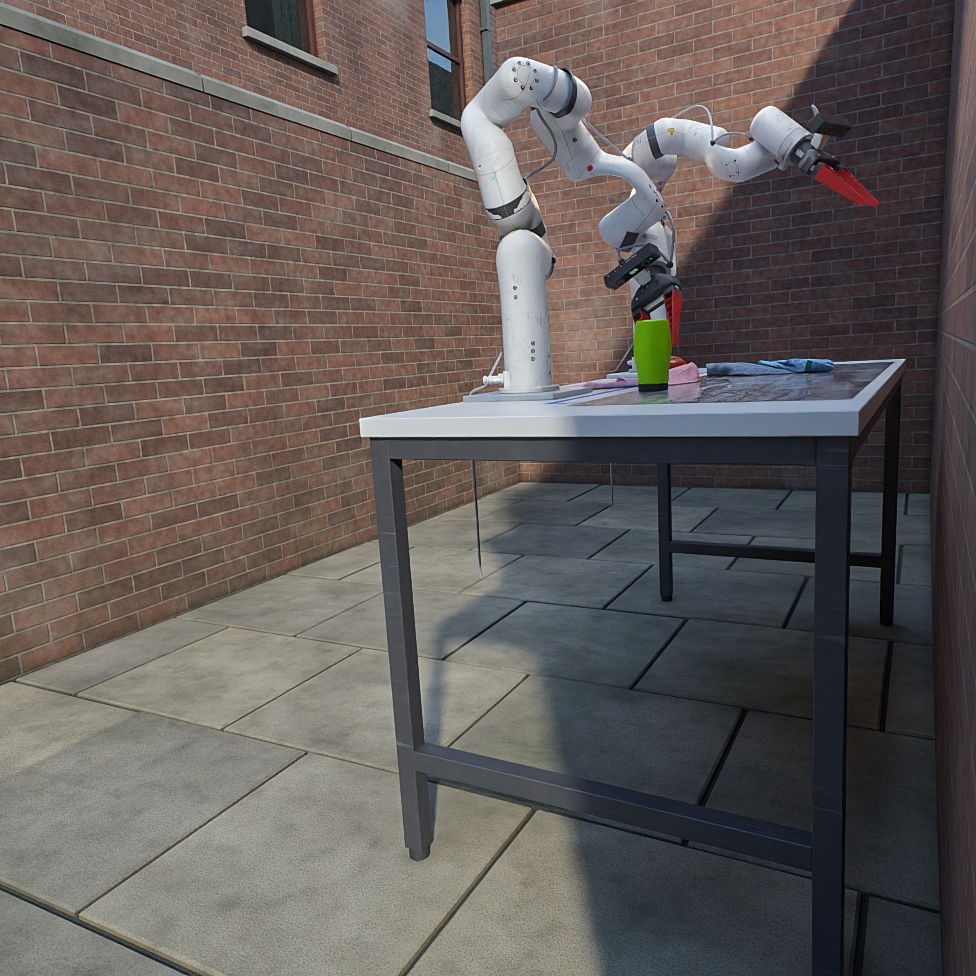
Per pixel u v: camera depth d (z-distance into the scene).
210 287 3.079
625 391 1.603
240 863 1.470
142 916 1.347
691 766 1.706
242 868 1.455
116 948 1.286
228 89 3.125
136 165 2.781
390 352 4.129
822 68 4.199
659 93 4.610
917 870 1.348
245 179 3.220
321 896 1.365
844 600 0.994
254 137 3.256
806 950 1.185
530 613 2.768
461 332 4.756
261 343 3.324
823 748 1.042
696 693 2.055
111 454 2.729
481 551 3.690
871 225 4.223
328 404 3.711
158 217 2.864
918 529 3.587
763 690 2.050
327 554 3.741
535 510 4.528
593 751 1.793
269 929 1.295
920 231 4.124
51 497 2.548
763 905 1.281
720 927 1.239
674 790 1.619
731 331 4.663
